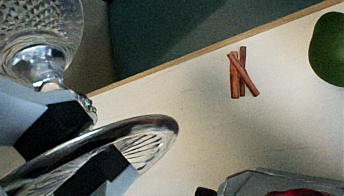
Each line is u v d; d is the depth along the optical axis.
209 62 0.395
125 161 0.077
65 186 0.067
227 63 0.380
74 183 0.066
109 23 0.951
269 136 0.336
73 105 0.076
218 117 0.376
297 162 0.315
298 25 0.336
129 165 0.077
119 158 0.075
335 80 0.267
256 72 0.356
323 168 0.301
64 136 0.071
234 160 0.355
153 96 0.441
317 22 0.301
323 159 0.302
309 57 0.290
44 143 0.067
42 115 0.066
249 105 0.355
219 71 0.385
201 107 0.392
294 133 0.321
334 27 0.267
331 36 0.263
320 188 0.249
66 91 0.079
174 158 0.404
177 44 0.774
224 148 0.365
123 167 0.074
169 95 0.425
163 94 0.431
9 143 0.067
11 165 0.525
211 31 0.721
